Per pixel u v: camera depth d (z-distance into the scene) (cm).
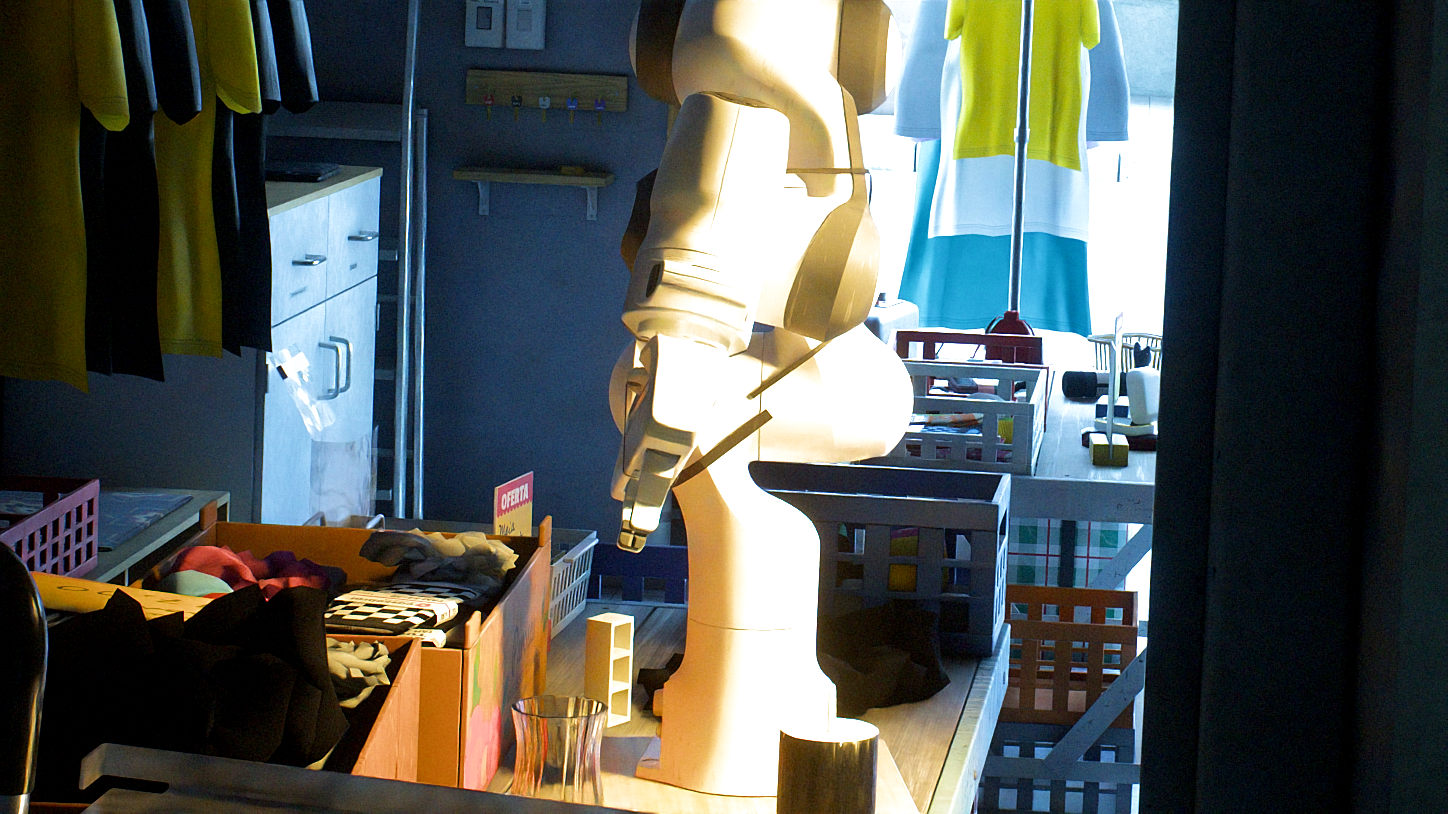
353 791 191.3
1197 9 78.2
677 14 283.4
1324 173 74.7
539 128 705.2
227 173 536.3
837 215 250.8
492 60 704.5
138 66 478.5
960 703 342.5
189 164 525.3
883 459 536.9
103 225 479.6
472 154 706.2
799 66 266.1
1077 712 544.6
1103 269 1340.1
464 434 710.6
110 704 236.8
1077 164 806.3
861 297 250.2
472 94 703.8
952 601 362.8
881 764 311.6
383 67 705.6
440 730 289.4
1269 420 75.1
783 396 297.5
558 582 362.0
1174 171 78.5
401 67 705.4
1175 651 79.3
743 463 299.8
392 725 263.1
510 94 703.5
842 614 366.1
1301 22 74.4
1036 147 803.1
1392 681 65.5
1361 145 74.6
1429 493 64.2
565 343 708.3
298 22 552.0
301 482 617.6
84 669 248.0
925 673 342.3
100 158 479.1
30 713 179.6
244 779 191.5
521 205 706.5
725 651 299.4
